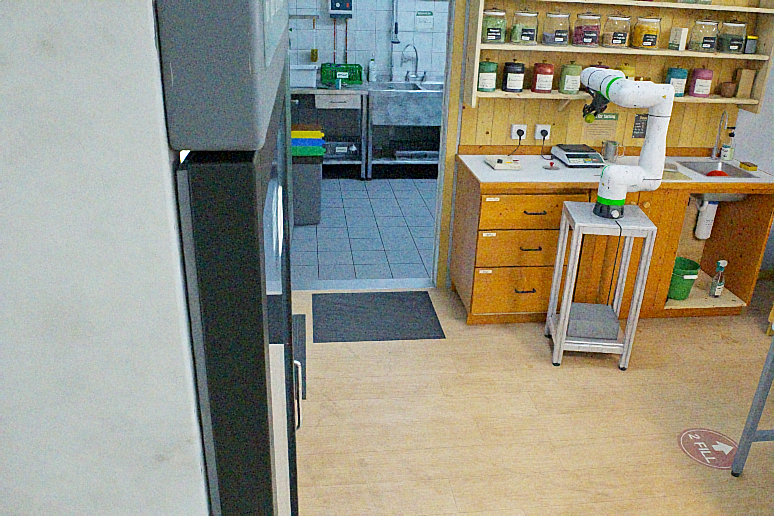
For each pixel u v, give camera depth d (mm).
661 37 3741
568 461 2716
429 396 3124
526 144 3910
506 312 3713
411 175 6702
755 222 3829
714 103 3944
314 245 4855
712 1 3688
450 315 3897
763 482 2613
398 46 6633
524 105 3812
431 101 6210
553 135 3907
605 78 3138
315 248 4801
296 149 5130
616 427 2938
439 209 4073
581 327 3374
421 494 2516
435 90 6702
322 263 4552
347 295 4094
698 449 2803
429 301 4053
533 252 3578
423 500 2487
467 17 3587
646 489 2569
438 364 3391
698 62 3827
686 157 4044
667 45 3764
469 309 3705
